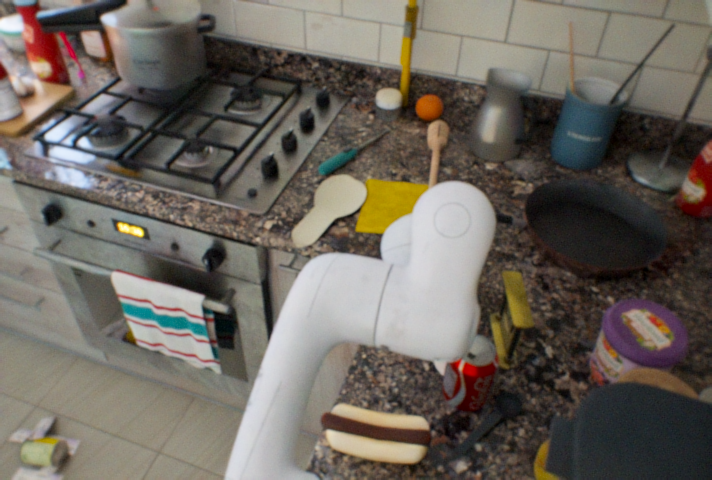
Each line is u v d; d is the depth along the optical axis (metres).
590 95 1.276
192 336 1.320
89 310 1.529
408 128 1.392
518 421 0.827
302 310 0.508
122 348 1.606
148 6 1.337
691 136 1.309
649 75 1.281
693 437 0.468
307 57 1.513
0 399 1.865
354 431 0.768
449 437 0.807
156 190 1.198
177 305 1.254
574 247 1.090
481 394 0.802
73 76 1.549
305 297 0.513
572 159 1.267
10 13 1.762
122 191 1.193
